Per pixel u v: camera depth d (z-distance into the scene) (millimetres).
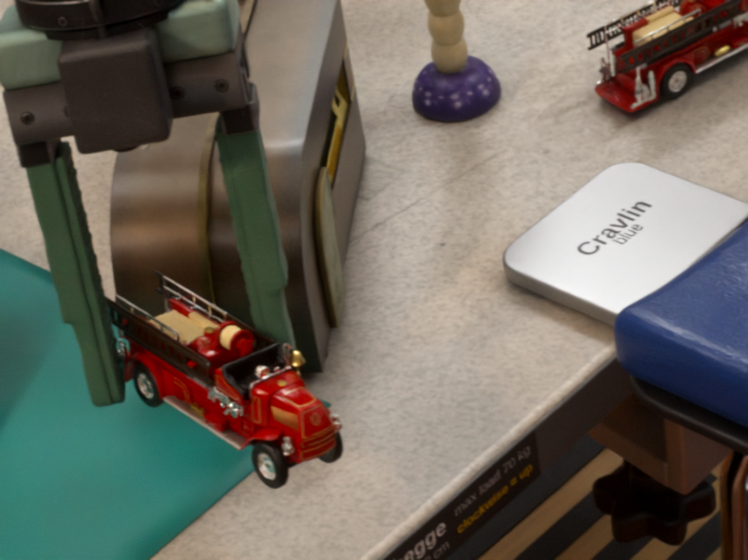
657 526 978
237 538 814
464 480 822
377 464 835
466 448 835
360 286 927
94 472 854
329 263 883
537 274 897
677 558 1662
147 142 722
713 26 996
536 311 895
